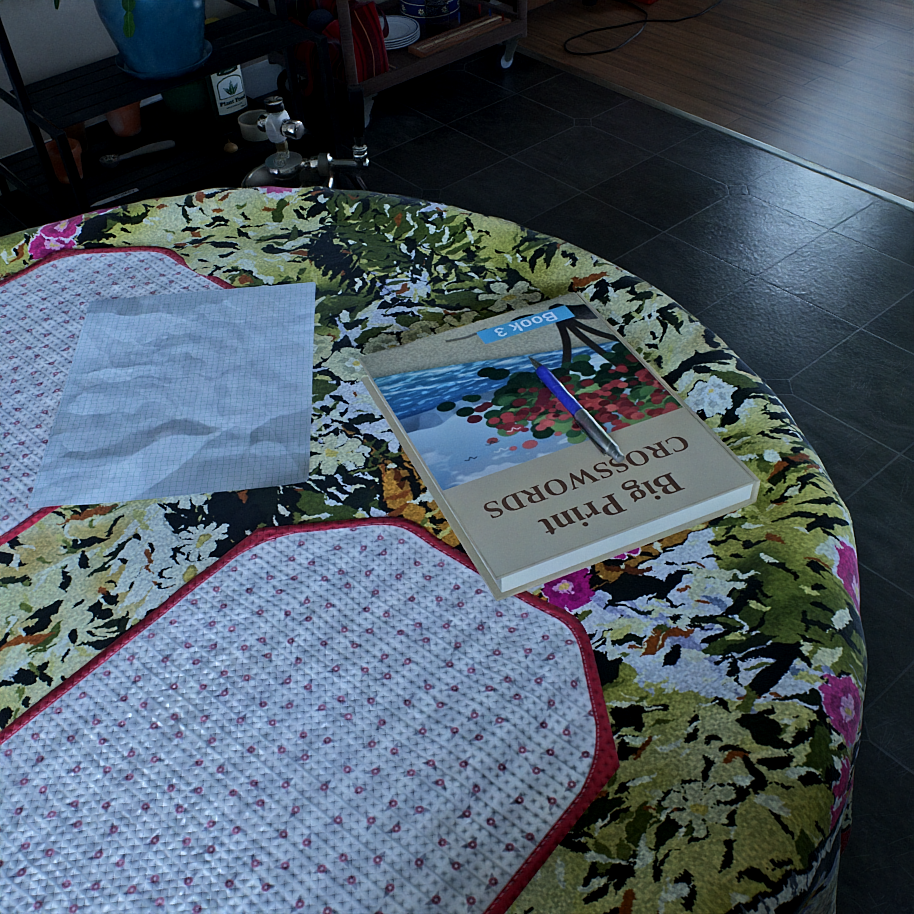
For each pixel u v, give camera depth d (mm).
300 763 638
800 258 2332
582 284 978
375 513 788
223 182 2713
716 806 591
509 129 2846
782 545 723
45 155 2283
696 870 564
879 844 1358
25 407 898
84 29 2659
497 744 641
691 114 2854
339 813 613
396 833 603
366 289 1002
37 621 729
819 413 1960
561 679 672
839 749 624
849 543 744
